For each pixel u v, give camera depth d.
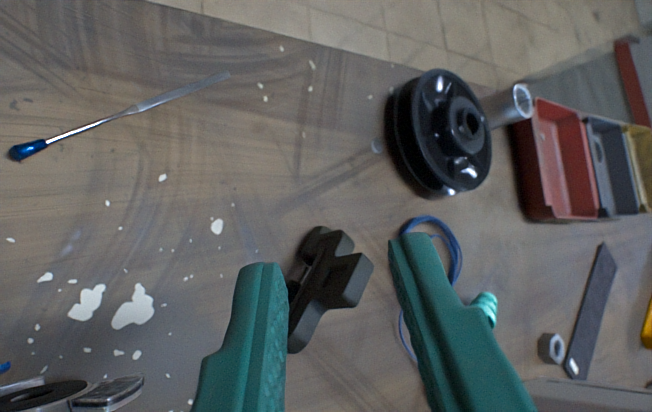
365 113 0.404
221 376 0.088
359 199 0.380
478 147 0.414
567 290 0.575
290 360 0.312
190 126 0.298
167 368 0.261
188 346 0.271
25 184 0.235
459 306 0.092
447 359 0.081
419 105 0.397
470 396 0.073
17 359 0.219
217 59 0.320
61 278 0.237
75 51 0.262
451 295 0.097
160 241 0.272
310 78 0.371
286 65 0.358
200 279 0.283
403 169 0.421
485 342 0.083
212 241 0.293
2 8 0.243
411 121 0.385
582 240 0.629
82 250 0.246
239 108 0.324
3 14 0.243
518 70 2.482
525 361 0.488
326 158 0.366
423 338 0.087
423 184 0.409
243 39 0.337
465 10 2.249
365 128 0.400
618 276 0.683
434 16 2.065
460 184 0.409
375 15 1.803
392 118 0.425
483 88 0.538
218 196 0.301
